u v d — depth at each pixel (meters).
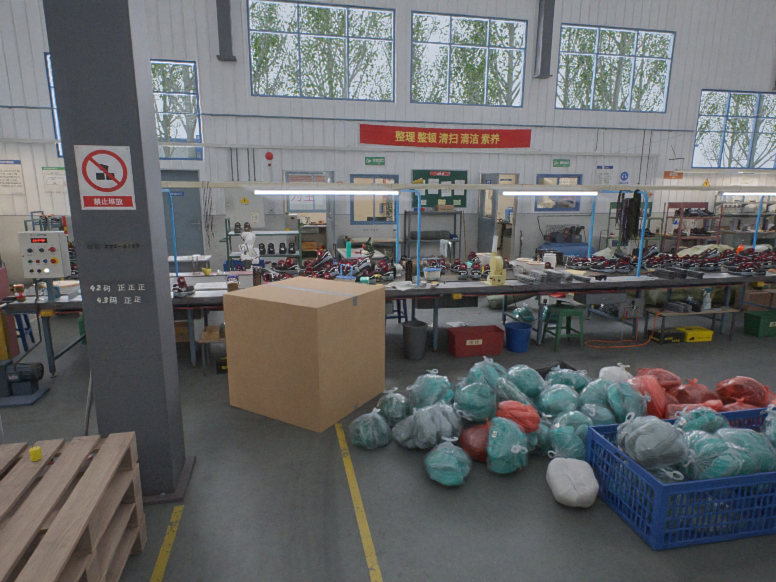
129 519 2.318
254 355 3.734
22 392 4.099
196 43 8.676
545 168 10.530
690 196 11.411
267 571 2.259
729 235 11.166
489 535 2.501
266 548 2.402
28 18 8.121
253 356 3.742
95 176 2.379
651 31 10.411
